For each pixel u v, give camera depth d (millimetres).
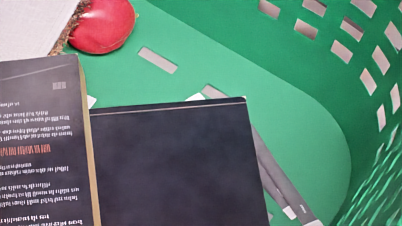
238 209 511
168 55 599
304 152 568
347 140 574
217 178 521
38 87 522
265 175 549
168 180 519
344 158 568
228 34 595
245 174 524
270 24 564
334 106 577
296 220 542
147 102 577
